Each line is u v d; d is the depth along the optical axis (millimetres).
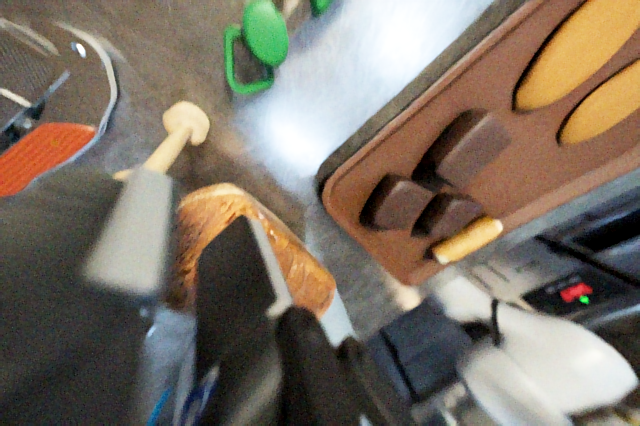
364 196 251
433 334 1548
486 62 204
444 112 219
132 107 145
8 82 122
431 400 1427
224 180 187
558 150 319
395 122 186
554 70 220
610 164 372
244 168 186
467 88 212
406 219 258
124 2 124
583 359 415
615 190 450
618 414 1155
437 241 377
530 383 433
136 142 155
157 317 259
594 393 412
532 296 1398
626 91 268
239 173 187
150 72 138
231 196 133
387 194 228
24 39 117
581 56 219
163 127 154
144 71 137
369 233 295
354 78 174
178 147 107
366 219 278
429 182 275
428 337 1556
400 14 163
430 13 170
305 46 153
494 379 453
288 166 198
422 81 196
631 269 1301
